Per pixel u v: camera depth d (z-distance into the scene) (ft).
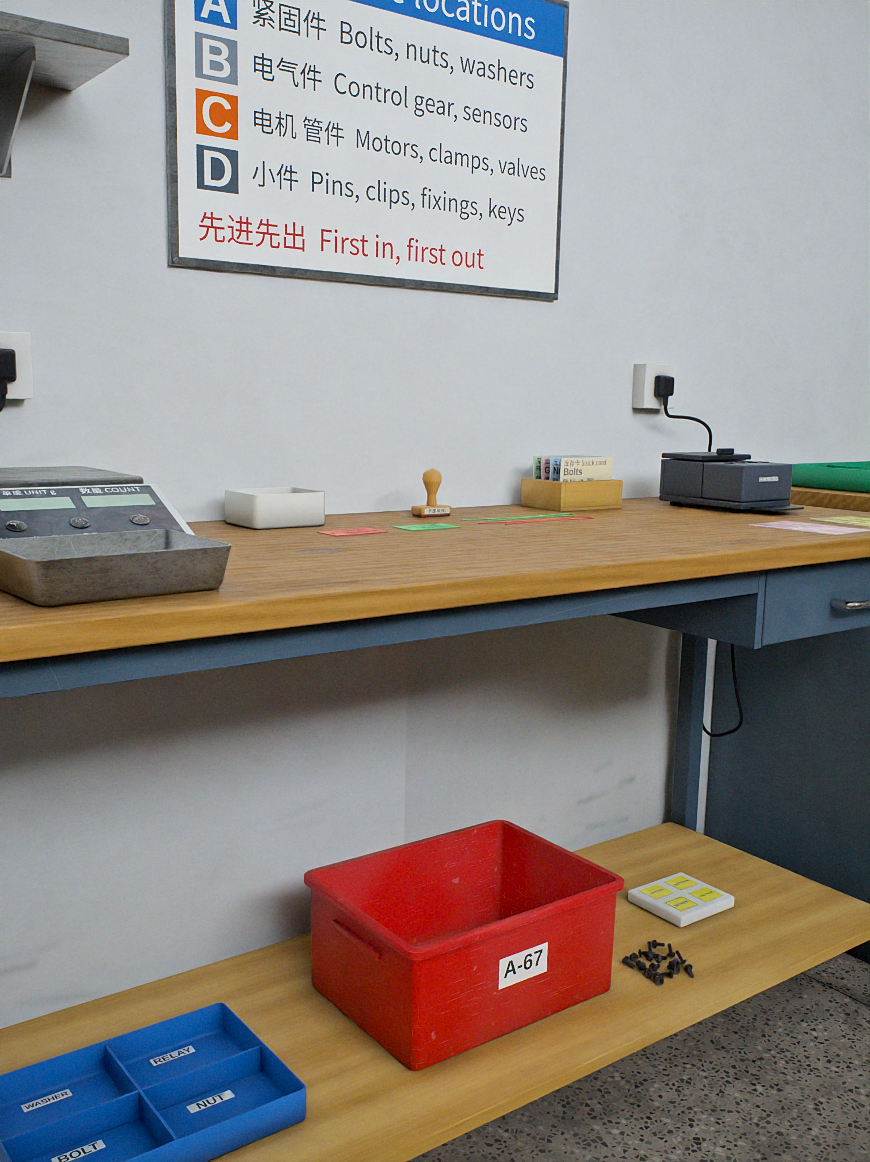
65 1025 5.119
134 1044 4.836
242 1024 4.908
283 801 5.942
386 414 5.973
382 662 6.199
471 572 3.990
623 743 7.504
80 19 4.746
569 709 7.144
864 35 7.936
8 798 5.052
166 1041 4.929
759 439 7.895
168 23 4.933
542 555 4.460
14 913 5.148
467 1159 5.233
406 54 5.676
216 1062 4.642
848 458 8.577
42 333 4.842
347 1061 4.887
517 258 6.300
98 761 5.285
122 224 4.980
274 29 5.232
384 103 5.642
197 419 5.331
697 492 6.503
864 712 7.014
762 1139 5.418
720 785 8.006
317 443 5.745
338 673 6.033
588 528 5.429
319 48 5.383
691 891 6.497
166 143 5.035
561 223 6.509
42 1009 5.299
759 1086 5.838
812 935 6.133
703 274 7.298
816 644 7.258
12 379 4.621
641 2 6.629
